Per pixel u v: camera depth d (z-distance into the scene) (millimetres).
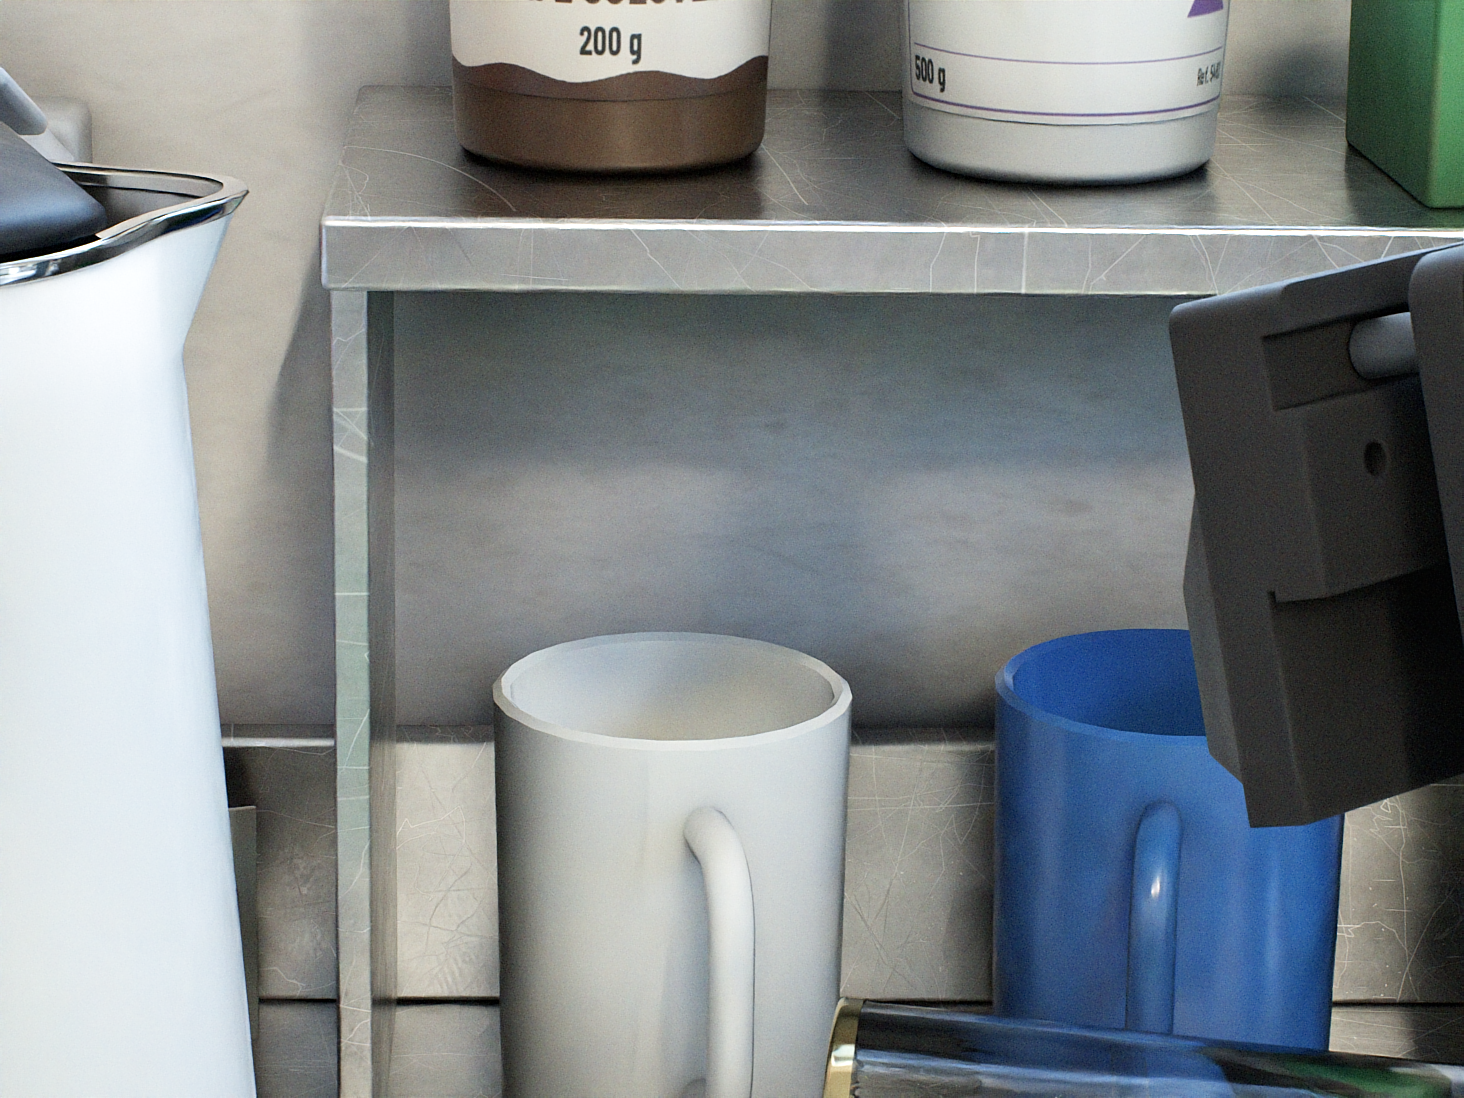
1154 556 1071
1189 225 899
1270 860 966
